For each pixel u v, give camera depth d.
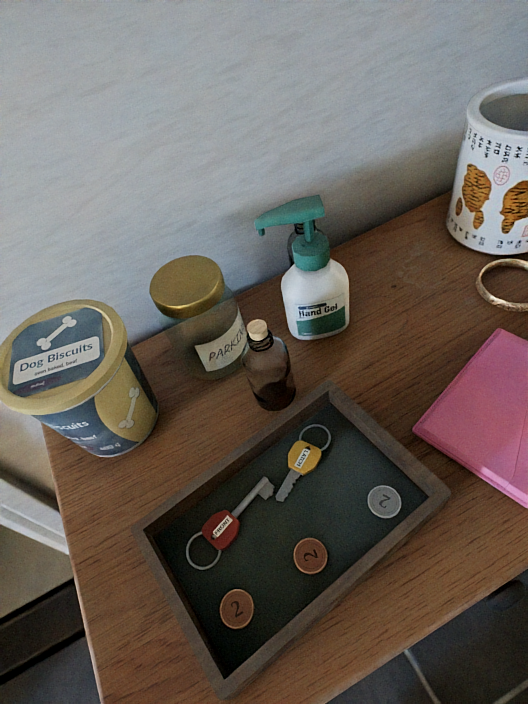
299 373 0.428
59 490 0.399
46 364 0.334
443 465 0.352
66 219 0.383
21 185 0.349
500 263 0.456
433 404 0.380
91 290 0.442
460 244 0.491
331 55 0.389
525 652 0.899
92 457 0.413
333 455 0.364
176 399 0.435
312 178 0.470
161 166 0.388
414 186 0.548
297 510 0.343
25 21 0.284
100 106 0.336
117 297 0.461
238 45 0.350
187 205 0.425
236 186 0.435
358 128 0.453
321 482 0.353
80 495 0.392
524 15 0.450
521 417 0.355
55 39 0.297
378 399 0.397
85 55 0.310
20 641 1.076
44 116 0.324
